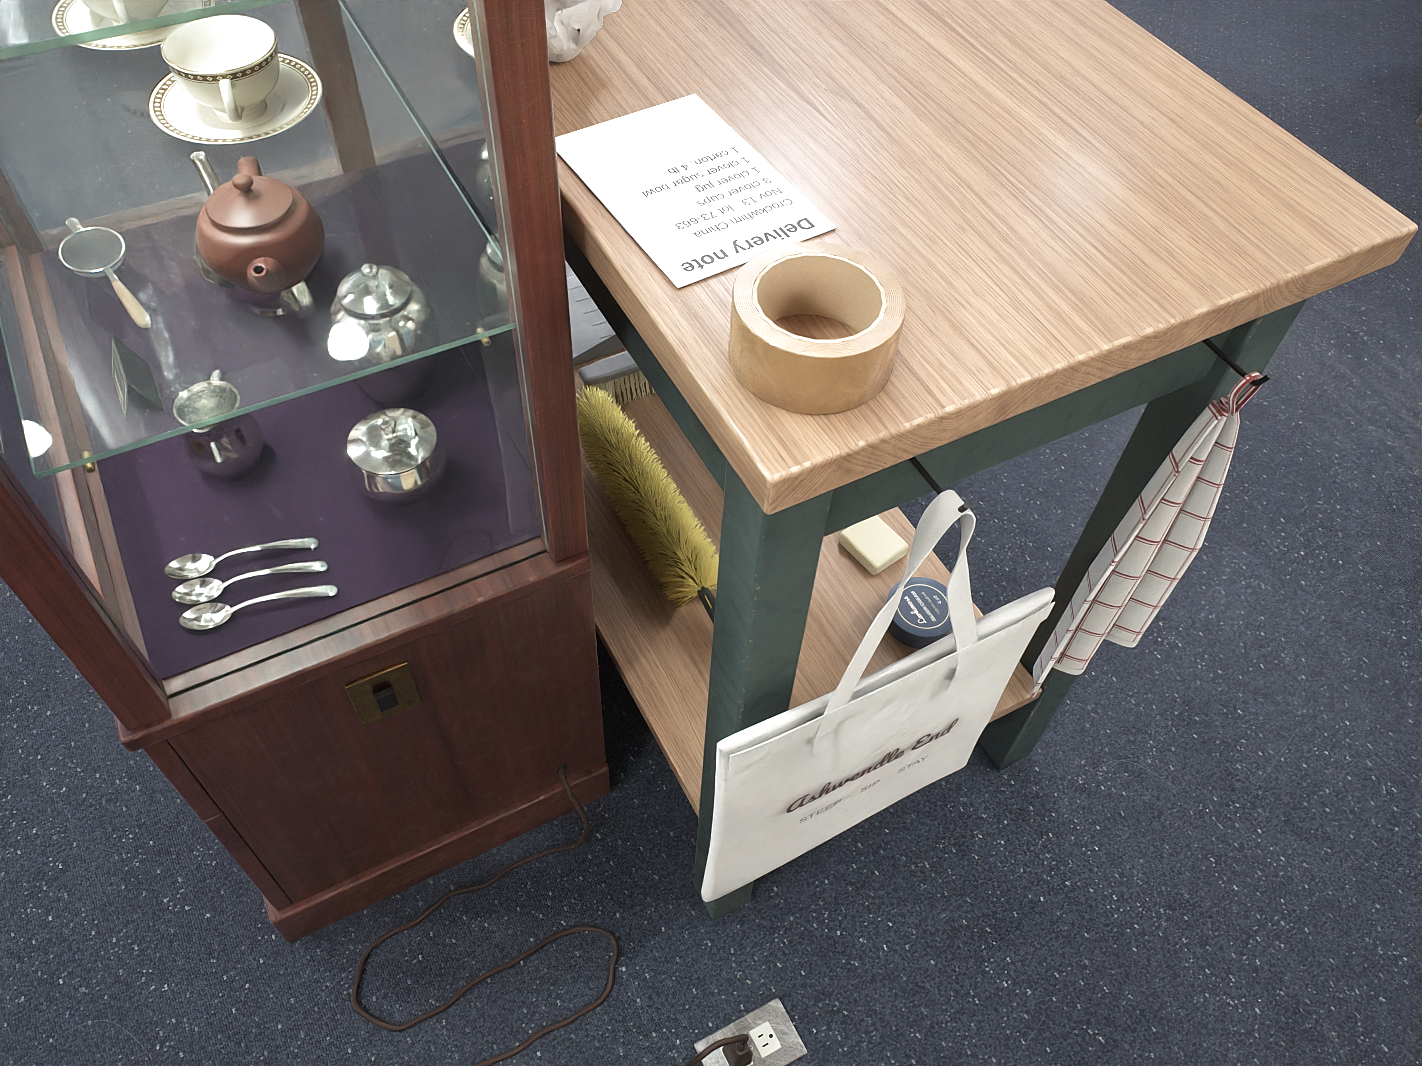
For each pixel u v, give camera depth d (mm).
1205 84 914
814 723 910
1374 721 1586
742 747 895
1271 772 1532
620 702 1558
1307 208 818
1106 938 1386
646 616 1374
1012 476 1838
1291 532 1790
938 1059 1294
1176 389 922
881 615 834
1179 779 1520
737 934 1371
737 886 1156
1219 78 2606
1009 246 778
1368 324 2101
